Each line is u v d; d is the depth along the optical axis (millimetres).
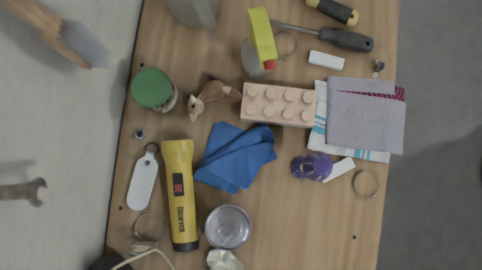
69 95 499
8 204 377
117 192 720
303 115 689
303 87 743
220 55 747
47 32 353
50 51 430
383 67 717
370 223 719
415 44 1662
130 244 711
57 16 366
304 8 758
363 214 721
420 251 1575
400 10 1677
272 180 726
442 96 1641
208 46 749
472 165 1613
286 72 745
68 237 544
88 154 593
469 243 1580
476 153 1618
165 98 631
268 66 551
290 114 689
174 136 732
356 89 739
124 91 736
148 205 719
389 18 759
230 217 659
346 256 713
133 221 716
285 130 735
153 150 729
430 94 1641
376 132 727
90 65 472
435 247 1577
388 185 1602
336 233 717
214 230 657
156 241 712
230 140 728
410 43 1662
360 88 740
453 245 1578
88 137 585
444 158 1615
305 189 724
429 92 1642
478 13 1682
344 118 729
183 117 735
